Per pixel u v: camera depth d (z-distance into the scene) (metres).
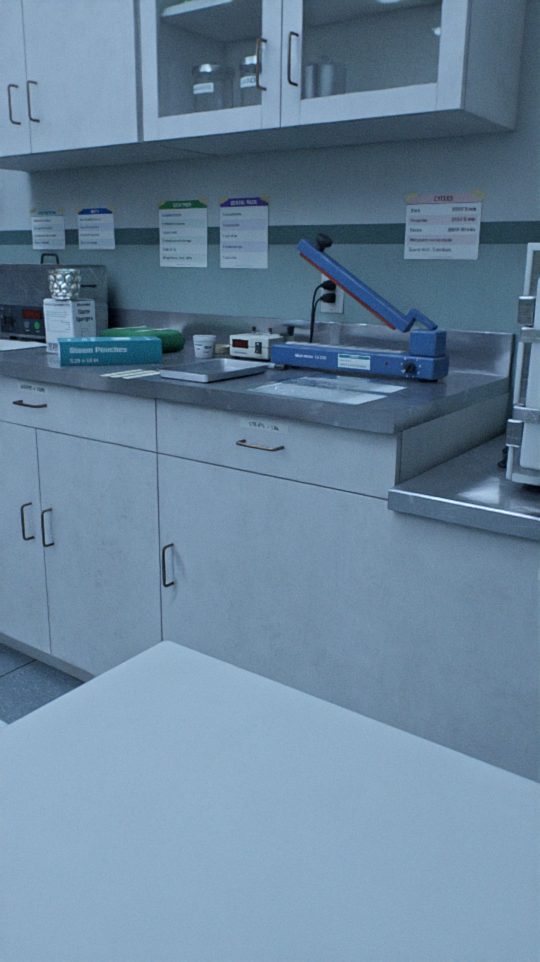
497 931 0.337
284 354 1.923
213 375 1.693
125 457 1.838
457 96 1.483
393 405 1.451
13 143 2.239
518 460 1.331
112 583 1.962
